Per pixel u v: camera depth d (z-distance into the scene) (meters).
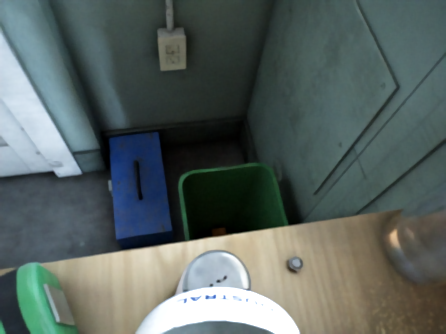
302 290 0.313
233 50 1.025
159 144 1.259
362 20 0.533
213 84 1.141
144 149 1.242
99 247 1.206
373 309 0.310
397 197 0.512
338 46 0.610
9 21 0.742
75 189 1.291
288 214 0.996
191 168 1.363
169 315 0.145
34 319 0.227
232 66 1.083
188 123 1.296
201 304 0.147
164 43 0.908
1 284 0.243
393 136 0.505
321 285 0.316
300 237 0.334
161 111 1.218
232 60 1.061
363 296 0.314
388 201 0.535
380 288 0.319
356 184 0.619
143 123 1.260
